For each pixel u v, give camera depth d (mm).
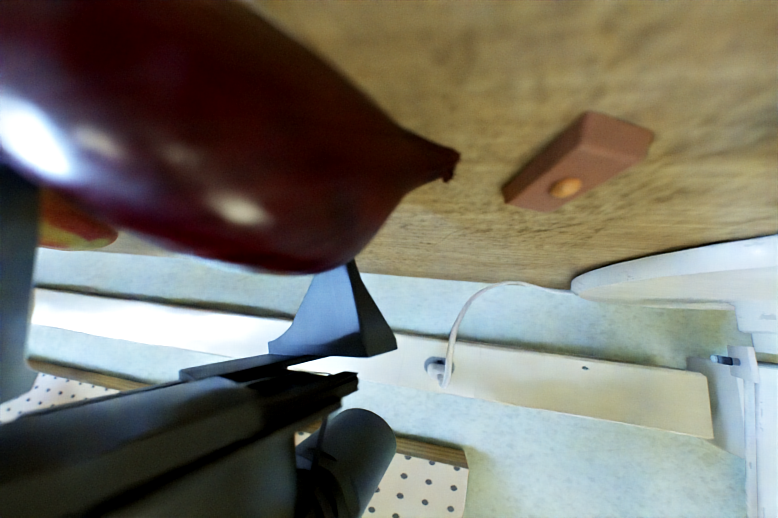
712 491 184
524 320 245
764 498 114
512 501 201
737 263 90
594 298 198
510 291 257
